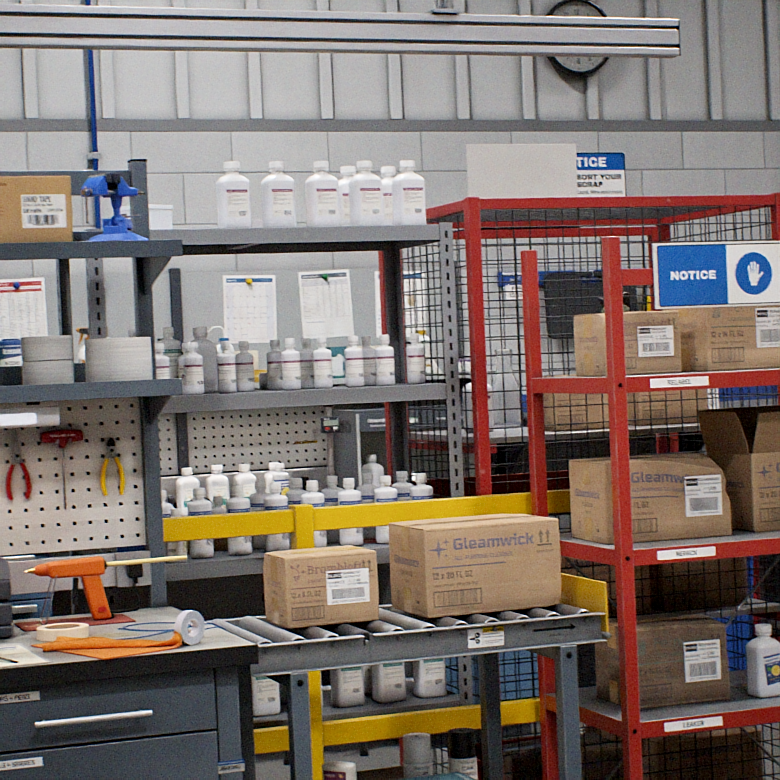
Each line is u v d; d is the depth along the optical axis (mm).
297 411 7676
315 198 5132
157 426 4712
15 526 4611
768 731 7212
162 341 5199
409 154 7876
